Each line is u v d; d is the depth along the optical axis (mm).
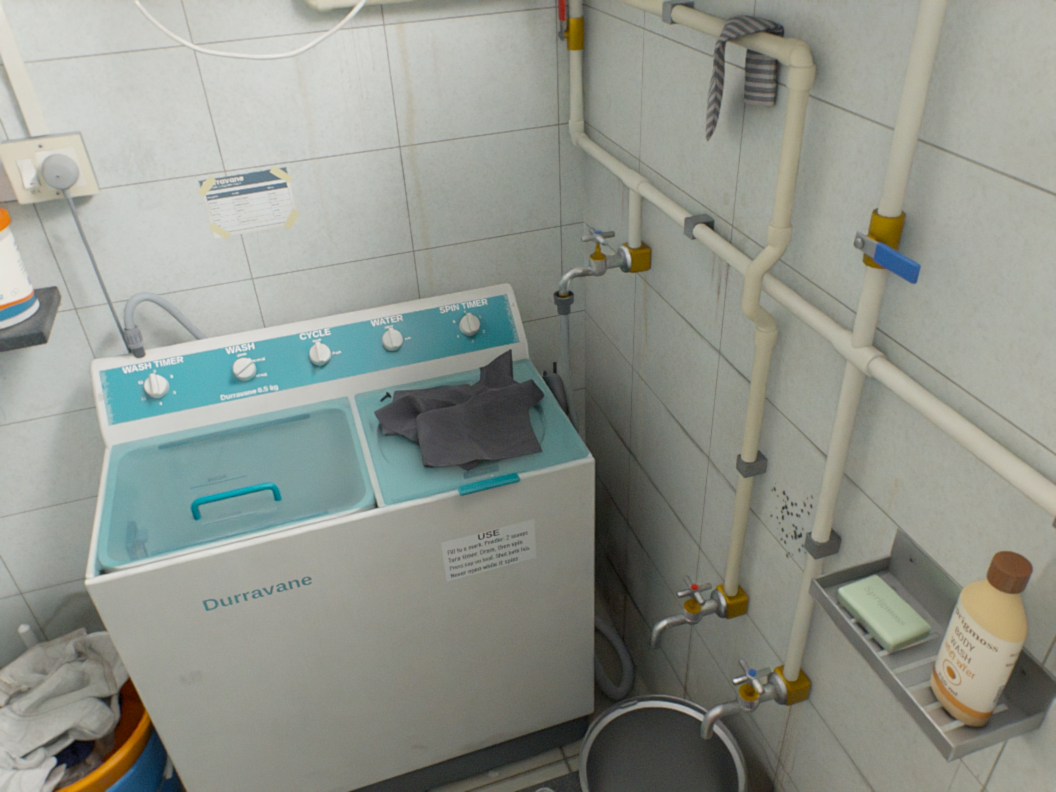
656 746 1510
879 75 801
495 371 1526
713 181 1146
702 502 1410
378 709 1518
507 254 1654
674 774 1535
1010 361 724
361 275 1580
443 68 1427
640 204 1345
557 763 1783
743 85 1026
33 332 1277
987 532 793
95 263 1371
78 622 1798
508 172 1564
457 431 1371
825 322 920
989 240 718
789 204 948
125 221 1395
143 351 1450
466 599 1437
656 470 1582
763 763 1400
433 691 1540
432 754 1641
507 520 1368
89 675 1462
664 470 1544
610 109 1428
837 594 912
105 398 1428
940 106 738
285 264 1522
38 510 1627
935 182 762
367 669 1452
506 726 1670
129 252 1424
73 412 1544
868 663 845
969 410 782
